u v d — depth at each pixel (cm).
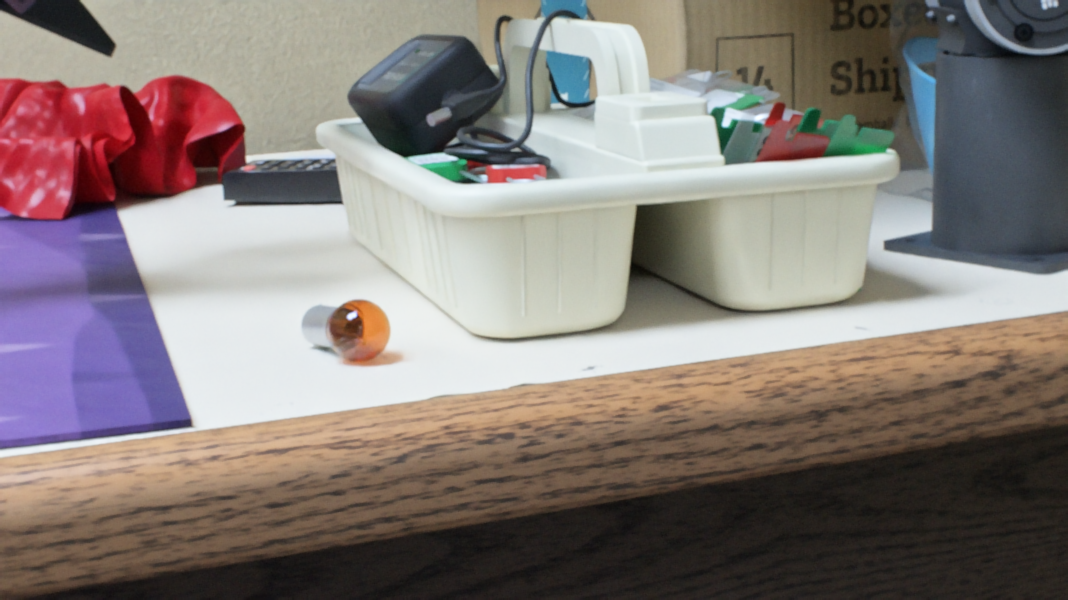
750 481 97.2
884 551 101.7
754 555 98.3
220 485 50.8
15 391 56.3
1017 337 61.2
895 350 59.5
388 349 61.6
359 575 89.5
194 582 86.2
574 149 68.8
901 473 101.0
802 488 98.6
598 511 94.0
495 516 54.4
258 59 126.7
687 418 56.2
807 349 59.1
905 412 59.3
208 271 77.8
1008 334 61.2
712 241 64.4
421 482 53.1
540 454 54.4
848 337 60.7
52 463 49.7
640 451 55.7
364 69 129.8
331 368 59.1
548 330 62.0
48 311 68.8
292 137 128.8
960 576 104.2
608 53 66.6
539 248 60.7
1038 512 105.4
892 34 98.0
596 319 62.3
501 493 54.2
